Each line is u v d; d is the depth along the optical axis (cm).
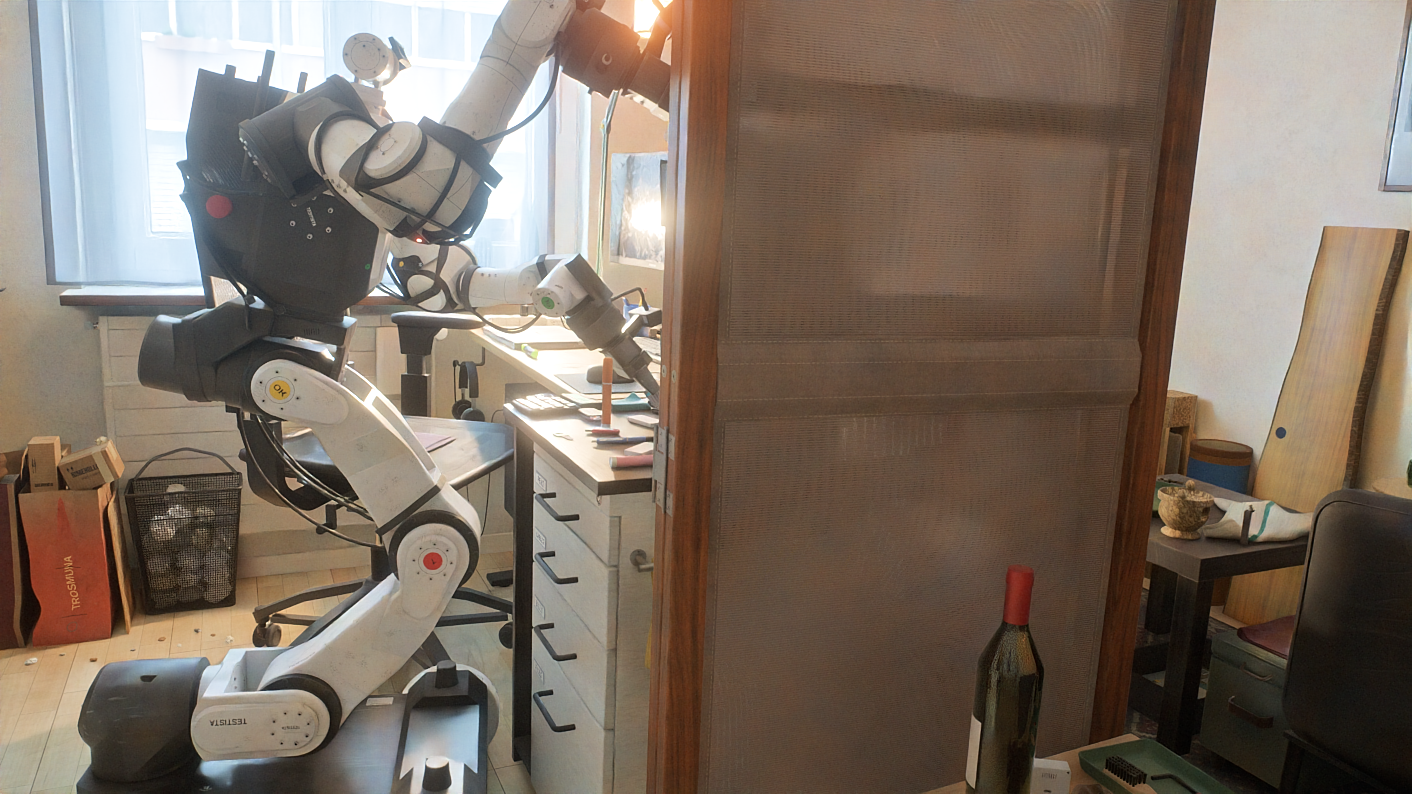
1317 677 179.4
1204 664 262.6
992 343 126.1
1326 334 284.4
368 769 173.6
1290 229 300.3
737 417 116.2
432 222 118.8
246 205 148.2
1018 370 127.1
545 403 189.5
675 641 117.4
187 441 281.6
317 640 174.1
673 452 113.4
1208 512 226.2
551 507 163.1
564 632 170.0
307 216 148.1
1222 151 319.9
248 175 143.9
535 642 187.6
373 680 170.3
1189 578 215.4
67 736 211.1
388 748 180.4
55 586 250.6
